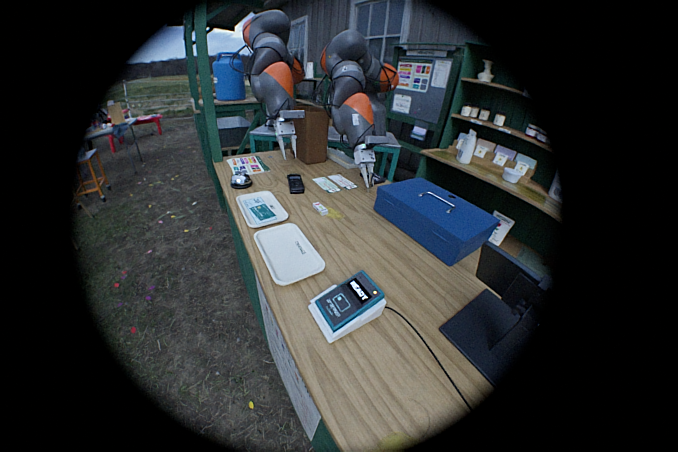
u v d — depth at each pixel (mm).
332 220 663
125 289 1382
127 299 1319
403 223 619
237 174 799
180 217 2140
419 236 579
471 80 1380
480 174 1331
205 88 830
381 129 1358
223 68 1587
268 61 801
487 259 322
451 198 640
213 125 923
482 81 1314
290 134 847
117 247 1718
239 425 843
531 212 1425
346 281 407
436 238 532
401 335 373
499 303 417
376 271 499
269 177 901
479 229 509
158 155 3695
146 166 3255
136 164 3326
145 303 1316
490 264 325
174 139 4591
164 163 3369
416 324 391
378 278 482
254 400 944
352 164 1020
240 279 1556
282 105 739
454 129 1719
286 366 594
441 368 322
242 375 1032
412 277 488
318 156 1050
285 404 941
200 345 1141
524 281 261
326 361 333
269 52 781
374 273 494
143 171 3087
